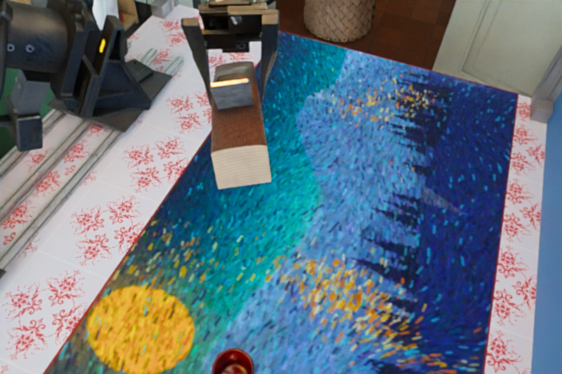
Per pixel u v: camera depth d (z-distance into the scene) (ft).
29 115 1.520
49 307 2.541
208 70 2.049
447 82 3.803
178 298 2.591
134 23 8.694
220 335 2.472
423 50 8.477
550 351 2.273
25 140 1.558
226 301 2.589
